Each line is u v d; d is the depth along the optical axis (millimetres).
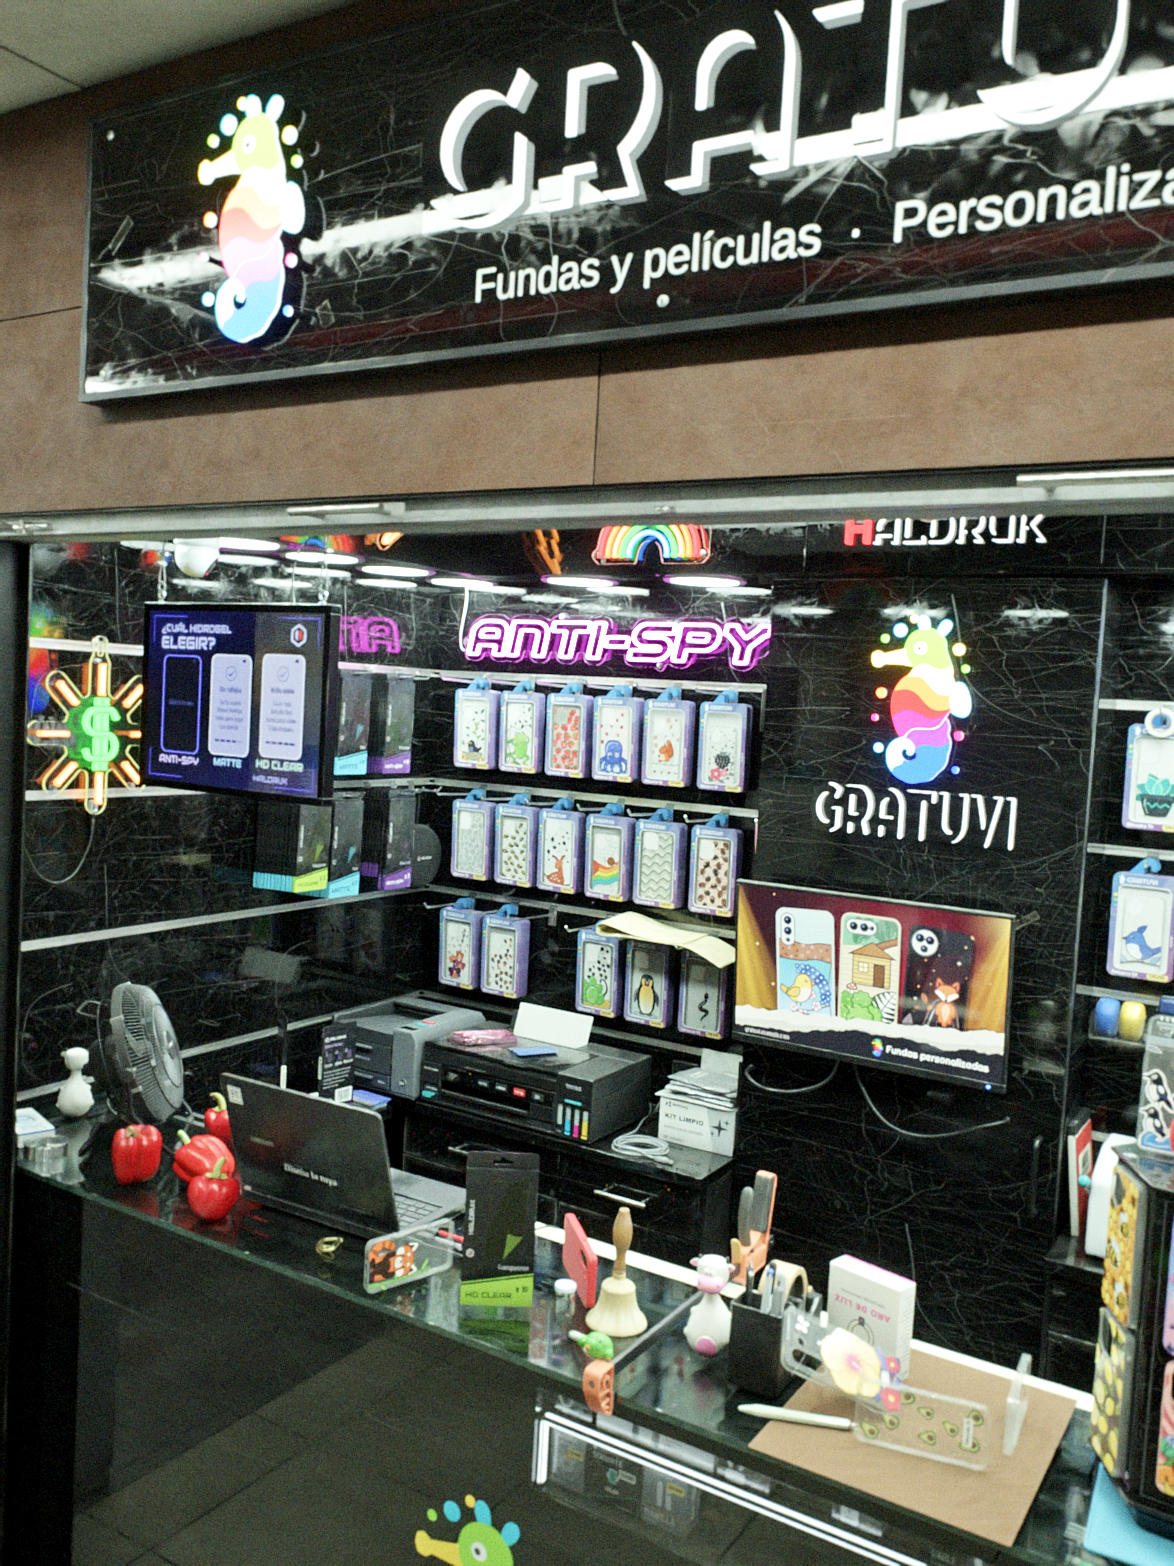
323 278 1603
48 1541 2208
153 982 2715
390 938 3365
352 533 1731
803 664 2672
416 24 1515
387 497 1605
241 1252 1926
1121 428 1152
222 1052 2896
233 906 2889
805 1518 1488
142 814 2656
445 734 3433
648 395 1403
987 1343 2503
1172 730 2425
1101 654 2390
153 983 2715
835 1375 1553
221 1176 2039
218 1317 1973
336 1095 2980
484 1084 2951
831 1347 1579
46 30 1728
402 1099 3073
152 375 1772
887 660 2555
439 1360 1746
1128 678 2537
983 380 1214
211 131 1701
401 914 3395
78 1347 2153
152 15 1673
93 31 1724
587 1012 3218
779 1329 1589
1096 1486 1443
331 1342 1850
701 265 1329
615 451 1427
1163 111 1097
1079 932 2427
